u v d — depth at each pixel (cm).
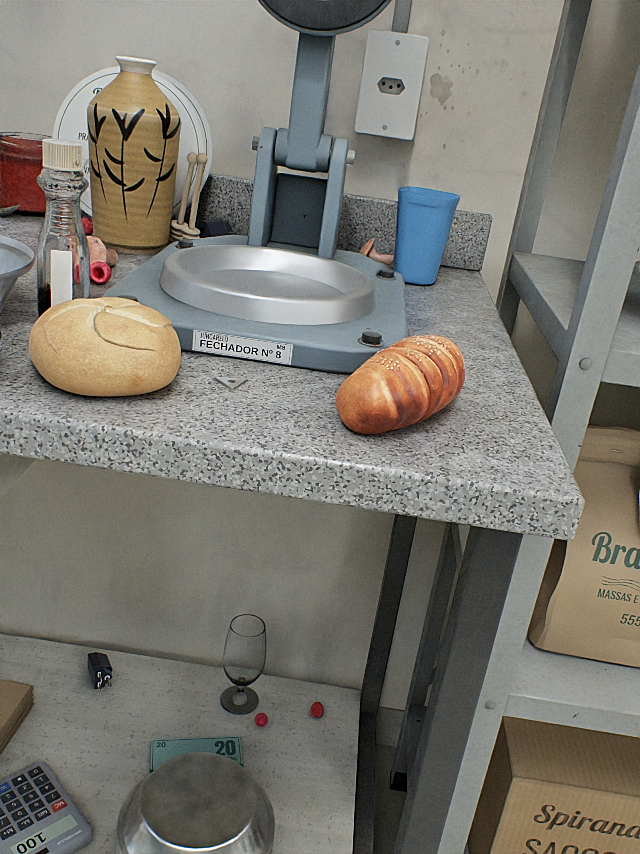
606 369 65.5
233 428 48.3
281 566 131.5
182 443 46.3
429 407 50.6
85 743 111.7
